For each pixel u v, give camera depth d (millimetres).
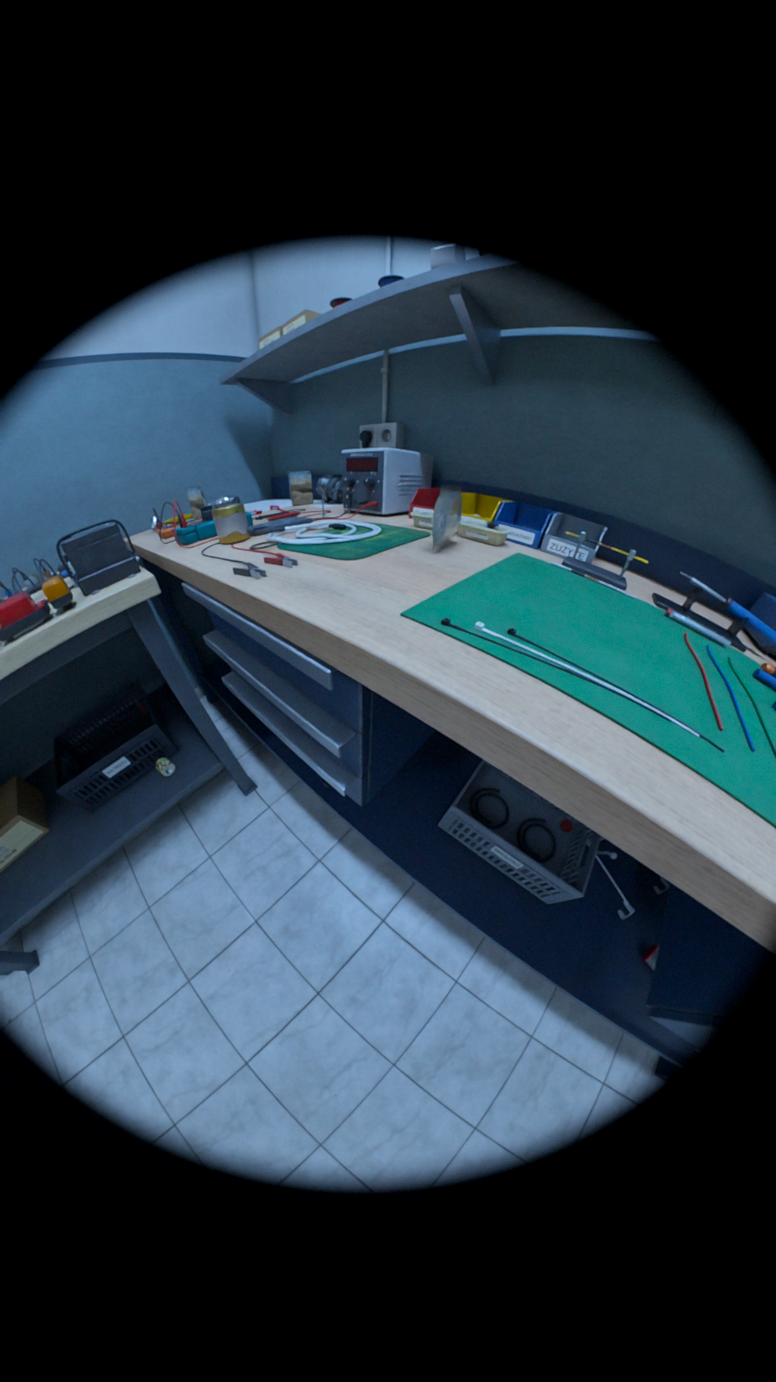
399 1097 414
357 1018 563
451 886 660
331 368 598
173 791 801
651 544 404
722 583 333
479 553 395
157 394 565
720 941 210
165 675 576
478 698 163
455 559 361
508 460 525
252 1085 421
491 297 228
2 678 290
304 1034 528
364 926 745
